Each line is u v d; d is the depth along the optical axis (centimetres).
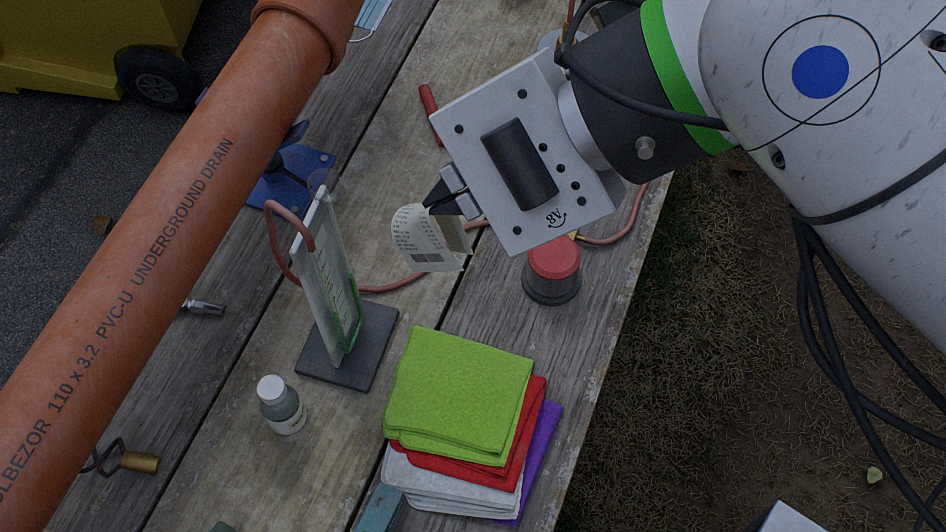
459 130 58.2
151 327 95.5
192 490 103.3
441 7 141.0
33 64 209.4
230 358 111.5
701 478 170.0
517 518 100.6
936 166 33.7
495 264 117.7
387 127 129.3
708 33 36.4
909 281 36.9
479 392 105.6
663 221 197.6
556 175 57.2
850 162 35.0
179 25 196.6
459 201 61.2
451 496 100.8
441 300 115.2
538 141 56.7
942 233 34.8
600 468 171.1
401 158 126.5
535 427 105.6
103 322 91.8
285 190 123.0
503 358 110.0
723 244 195.5
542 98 55.4
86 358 90.1
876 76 33.4
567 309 114.3
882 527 164.9
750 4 34.2
